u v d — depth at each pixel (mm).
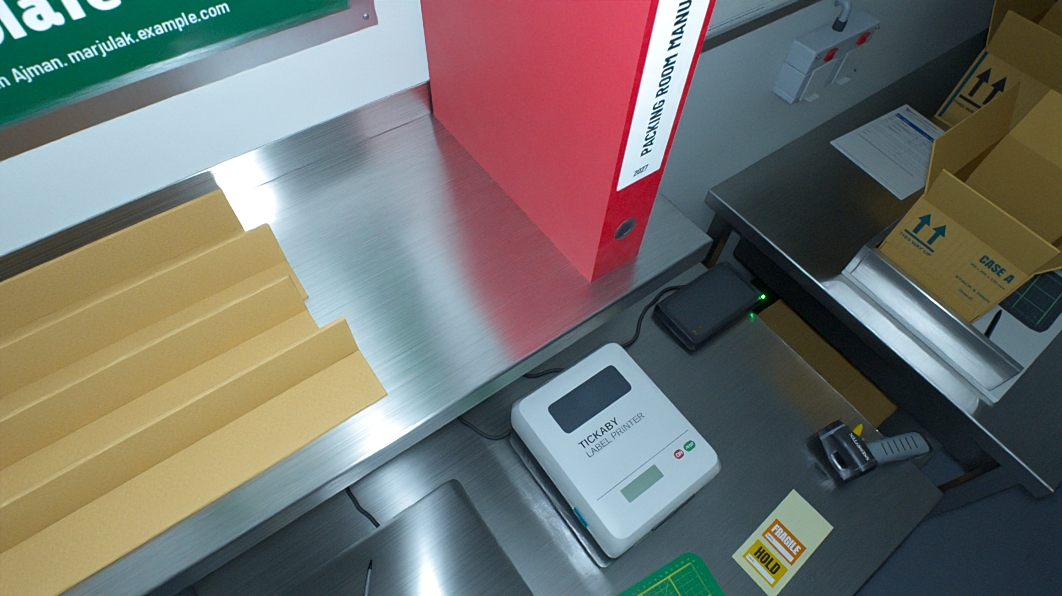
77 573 353
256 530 382
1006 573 1652
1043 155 1002
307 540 862
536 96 424
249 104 487
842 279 1113
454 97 547
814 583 854
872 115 1401
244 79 469
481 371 448
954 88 1340
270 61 472
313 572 740
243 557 845
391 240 517
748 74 983
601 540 762
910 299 1020
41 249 460
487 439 962
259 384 404
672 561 862
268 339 452
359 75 533
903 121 1391
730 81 962
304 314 466
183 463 395
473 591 735
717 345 1078
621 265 511
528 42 398
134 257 470
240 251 460
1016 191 1067
